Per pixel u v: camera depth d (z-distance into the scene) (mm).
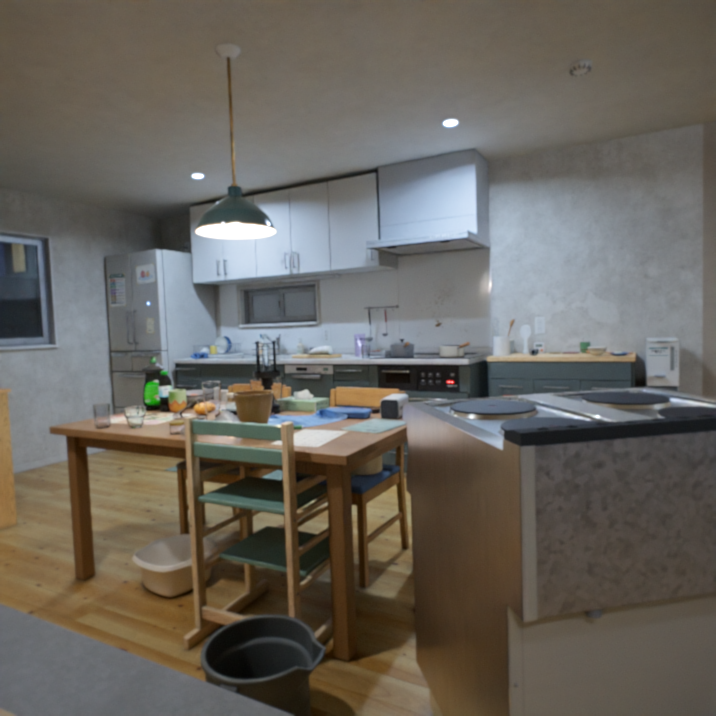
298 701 1350
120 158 3630
